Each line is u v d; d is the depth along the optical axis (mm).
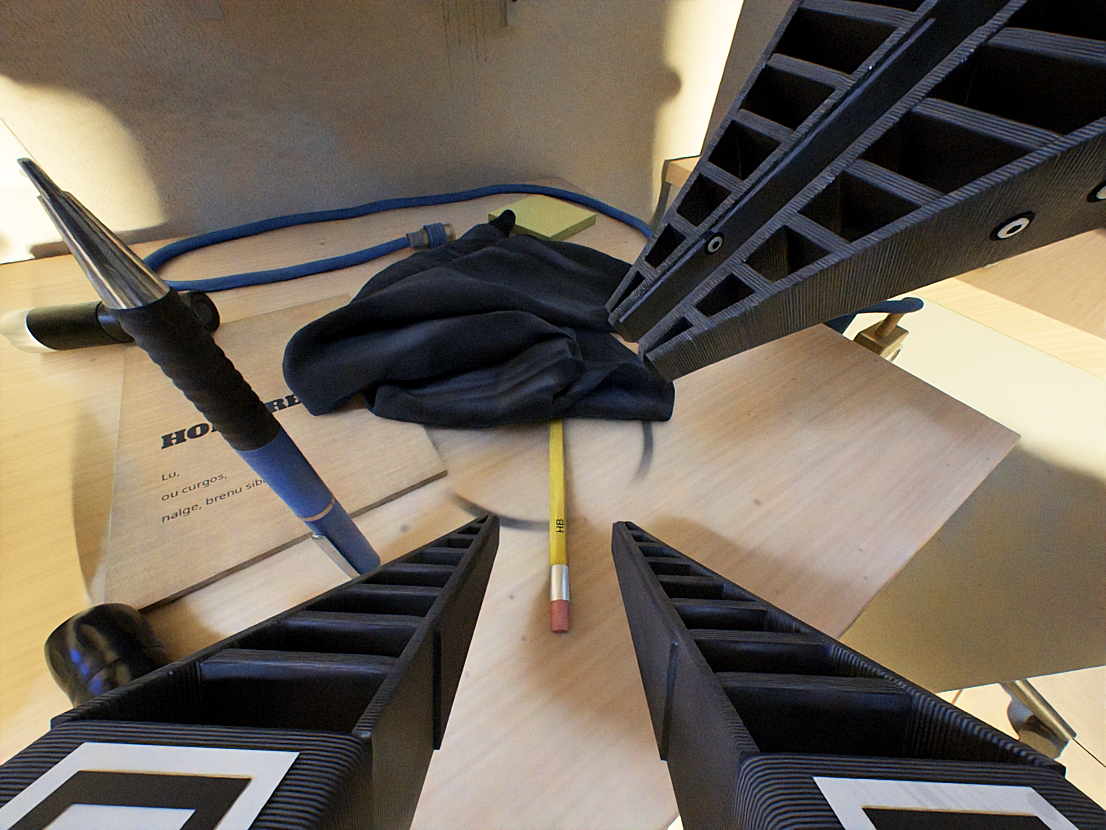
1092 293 348
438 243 334
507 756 120
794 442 212
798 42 63
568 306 260
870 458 207
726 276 56
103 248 53
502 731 124
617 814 113
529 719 126
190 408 199
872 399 238
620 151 514
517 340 220
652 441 206
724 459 201
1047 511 363
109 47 256
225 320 257
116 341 225
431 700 51
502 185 429
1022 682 718
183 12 263
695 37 469
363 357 199
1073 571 364
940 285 362
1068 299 338
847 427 221
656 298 65
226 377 71
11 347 229
